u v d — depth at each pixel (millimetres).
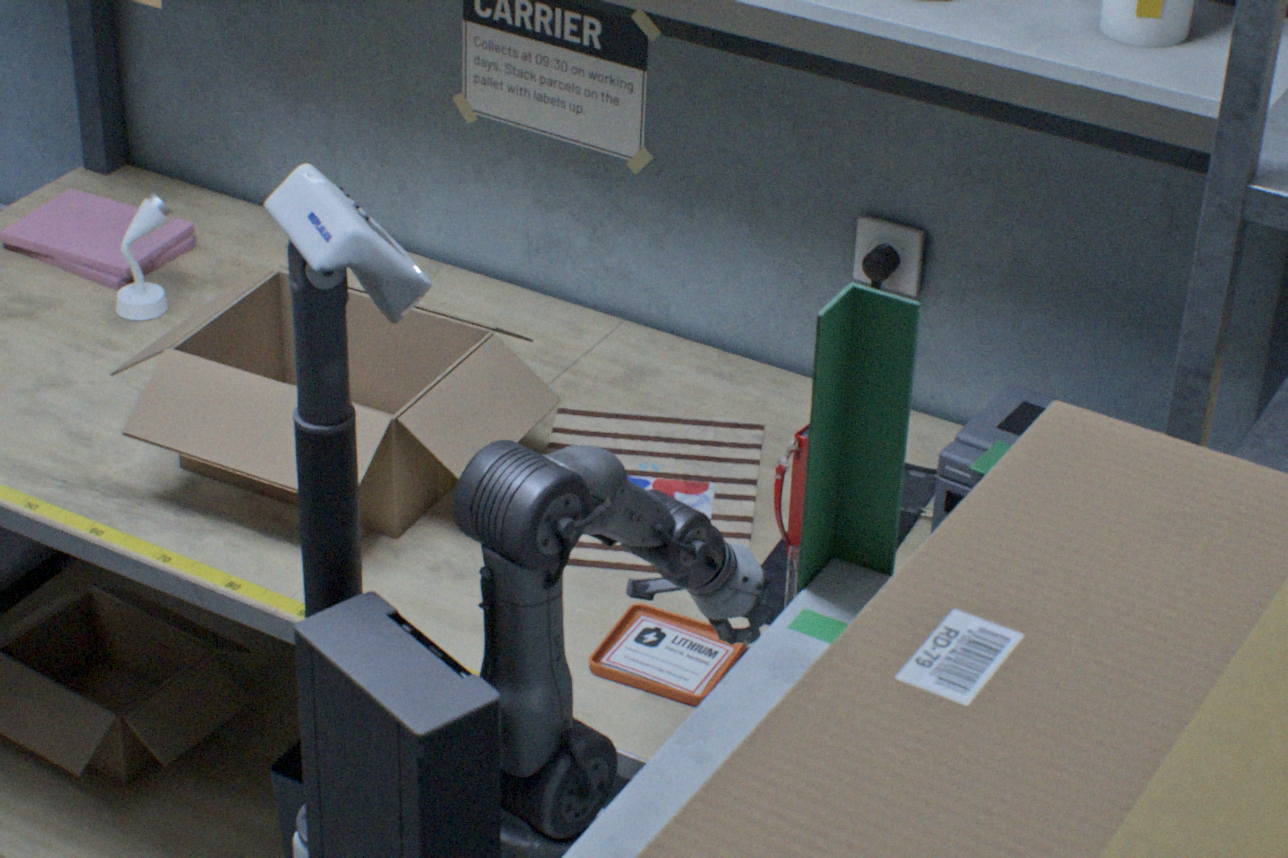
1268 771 753
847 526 1183
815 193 2914
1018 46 2368
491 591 2025
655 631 2565
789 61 2848
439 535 2718
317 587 2082
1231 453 2785
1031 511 872
